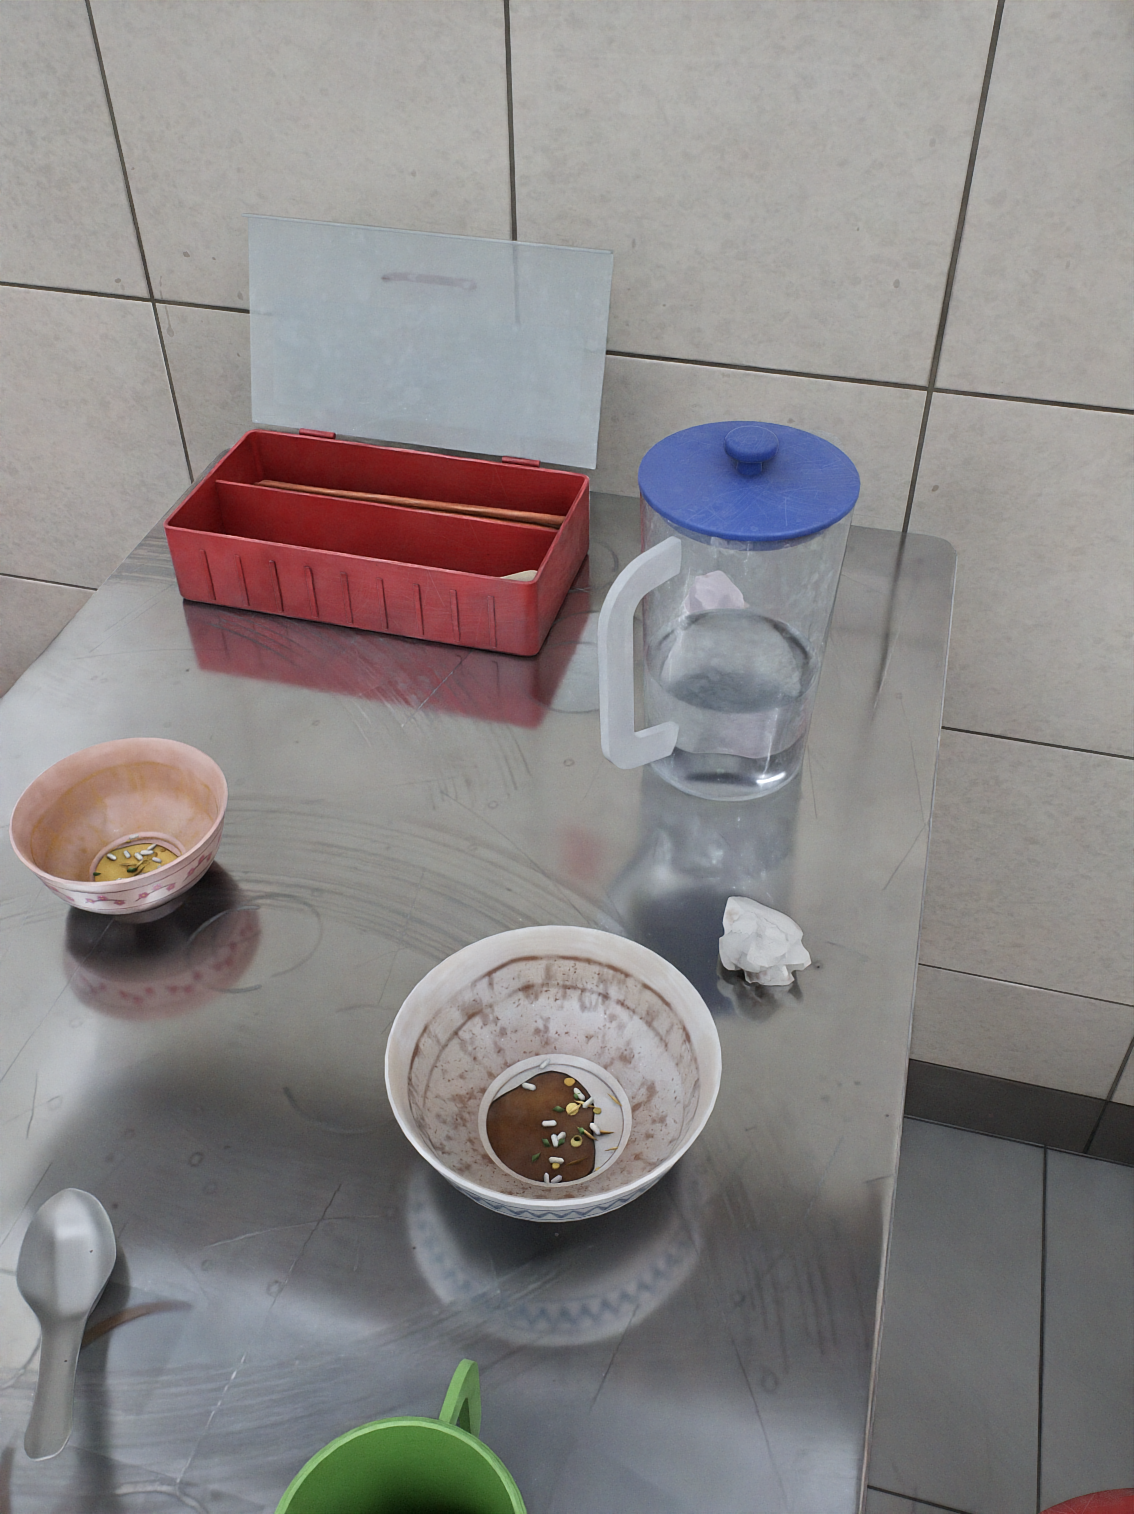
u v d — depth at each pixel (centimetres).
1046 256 89.3
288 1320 58.8
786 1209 62.4
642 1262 60.6
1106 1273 138.8
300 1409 56.1
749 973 71.8
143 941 74.6
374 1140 65.3
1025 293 91.2
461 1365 48.5
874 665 91.8
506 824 81.0
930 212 89.5
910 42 83.4
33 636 139.5
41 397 119.1
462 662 92.5
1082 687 110.0
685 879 77.6
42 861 74.8
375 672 91.8
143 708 89.3
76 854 77.3
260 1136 65.5
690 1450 54.7
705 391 102.0
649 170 92.5
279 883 77.7
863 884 77.1
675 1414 55.8
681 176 92.2
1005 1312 135.9
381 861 78.8
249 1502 53.5
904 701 89.0
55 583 133.9
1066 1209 144.1
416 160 96.4
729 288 96.4
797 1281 59.9
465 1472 47.1
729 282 96.1
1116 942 127.1
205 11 93.5
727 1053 68.8
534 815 81.5
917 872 77.8
